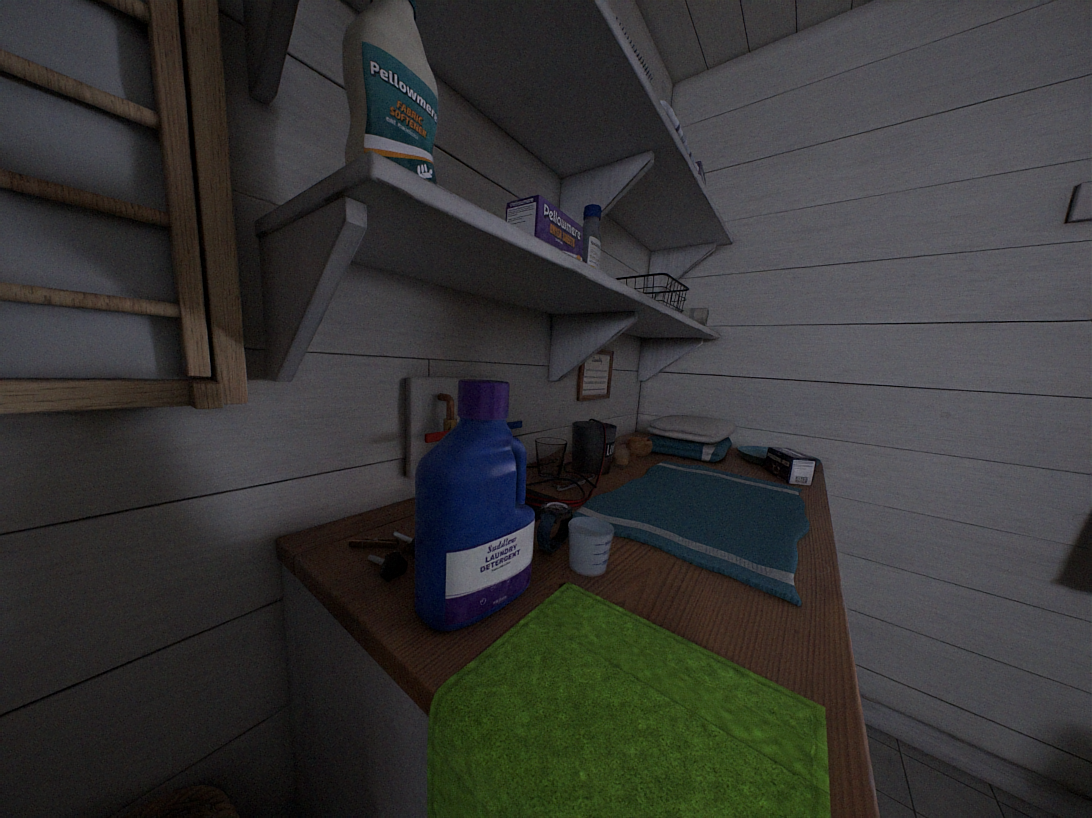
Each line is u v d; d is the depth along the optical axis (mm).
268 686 572
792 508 782
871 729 1234
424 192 333
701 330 1197
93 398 359
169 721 480
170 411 436
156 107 377
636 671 338
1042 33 912
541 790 239
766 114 1272
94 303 356
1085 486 938
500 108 712
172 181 382
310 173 515
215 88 394
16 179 313
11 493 355
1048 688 1007
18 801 388
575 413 1217
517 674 327
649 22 1198
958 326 1045
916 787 1063
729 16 1162
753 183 1315
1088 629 956
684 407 1539
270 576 551
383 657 360
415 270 599
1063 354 939
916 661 1169
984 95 977
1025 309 969
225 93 434
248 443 503
